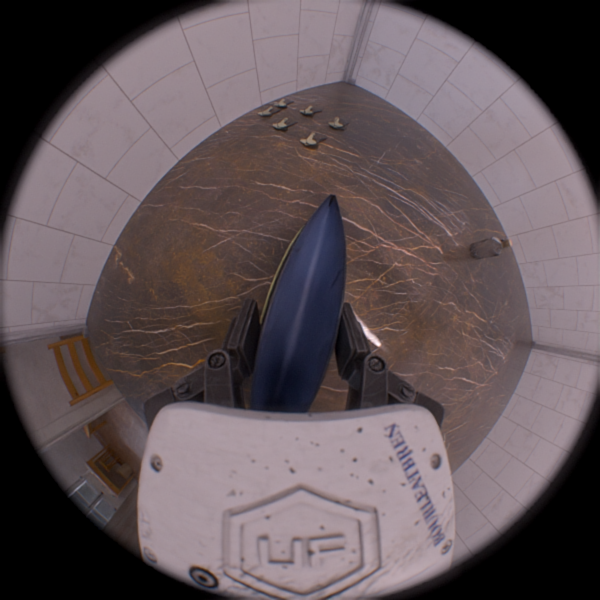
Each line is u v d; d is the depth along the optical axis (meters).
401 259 0.237
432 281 0.241
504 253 0.260
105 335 0.205
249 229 0.224
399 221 0.237
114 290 0.208
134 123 0.076
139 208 0.210
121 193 0.153
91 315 0.200
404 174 0.238
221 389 0.055
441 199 0.243
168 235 0.216
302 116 0.226
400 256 0.237
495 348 0.258
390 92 0.204
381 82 0.185
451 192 0.246
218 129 0.217
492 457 0.178
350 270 0.232
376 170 0.235
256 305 0.101
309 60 0.132
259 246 0.225
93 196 0.101
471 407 0.256
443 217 0.243
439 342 0.243
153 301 0.215
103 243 0.176
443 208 0.243
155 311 0.216
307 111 0.221
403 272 0.237
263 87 0.173
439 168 0.244
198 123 0.171
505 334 0.262
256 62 0.101
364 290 0.234
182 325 0.219
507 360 0.267
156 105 0.078
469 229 0.248
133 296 0.212
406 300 0.238
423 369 0.241
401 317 0.237
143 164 0.153
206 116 0.168
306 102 0.226
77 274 0.138
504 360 0.265
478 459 0.226
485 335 0.253
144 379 0.213
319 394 0.231
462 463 0.269
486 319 0.253
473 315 0.249
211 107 0.156
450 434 0.253
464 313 0.247
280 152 0.225
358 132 0.233
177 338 0.218
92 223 0.128
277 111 0.221
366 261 0.234
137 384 0.211
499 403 0.272
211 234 0.221
